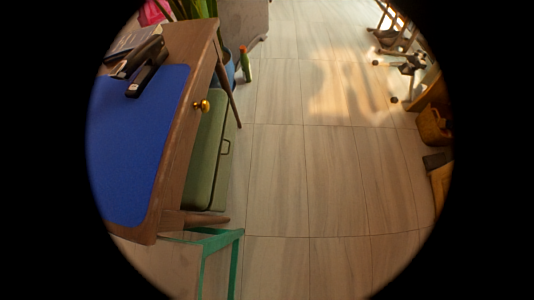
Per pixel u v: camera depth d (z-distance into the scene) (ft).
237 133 3.131
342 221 2.432
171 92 1.027
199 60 1.173
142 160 0.823
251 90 3.597
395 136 3.058
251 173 2.788
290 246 2.300
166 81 1.074
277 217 2.482
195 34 1.333
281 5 5.393
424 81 3.508
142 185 0.764
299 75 3.781
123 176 0.783
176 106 0.976
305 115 3.290
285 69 3.874
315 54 4.119
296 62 3.981
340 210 2.505
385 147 2.959
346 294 1.969
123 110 0.976
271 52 4.164
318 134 3.098
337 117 3.260
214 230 2.022
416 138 3.032
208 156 1.659
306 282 2.080
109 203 0.717
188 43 1.275
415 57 2.952
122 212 0.702
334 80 3.707
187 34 1.340
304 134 3.102
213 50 1.550
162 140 0.874
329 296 1.976
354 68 3.894
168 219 0.904
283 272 2.148
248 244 2.319
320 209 2.520
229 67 2.945
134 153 0.841
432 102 2.765
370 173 2.751
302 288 2.046
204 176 1.569
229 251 2.276
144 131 0.901
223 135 1.982
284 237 2.356
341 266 2.154
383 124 3.181
